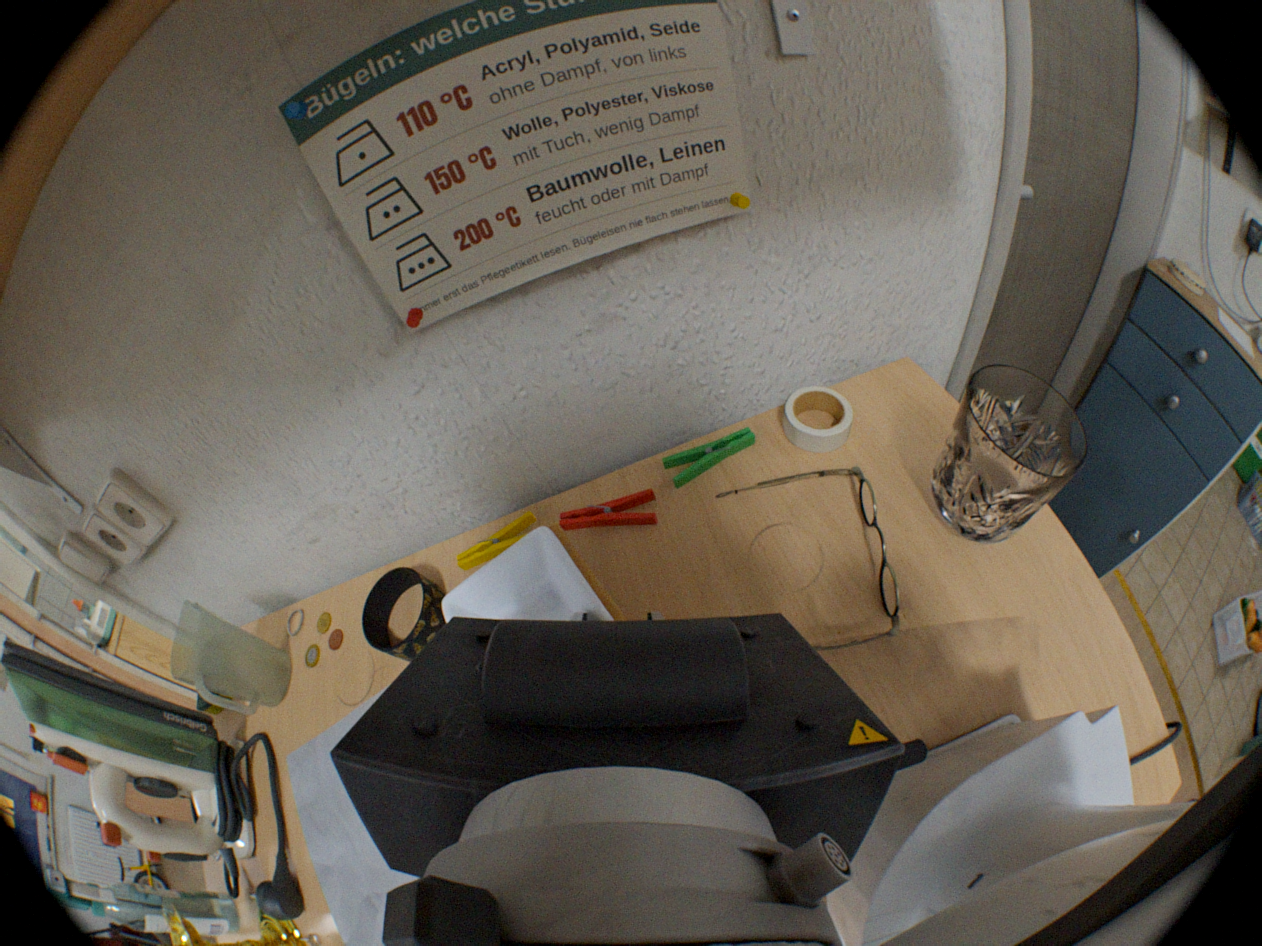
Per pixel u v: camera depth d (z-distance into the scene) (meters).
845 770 0.063
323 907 0.136
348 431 0.233
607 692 0.086
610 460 0.329
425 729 0.075
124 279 0.090
